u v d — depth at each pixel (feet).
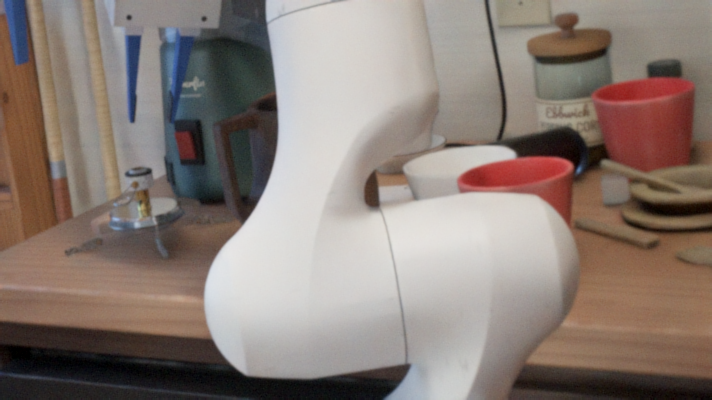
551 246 3.905
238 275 3.923
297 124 3.988
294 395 5.743
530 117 7.146
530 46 6.565
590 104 6.499
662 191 5.910
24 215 8.493
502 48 7.138
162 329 5.905
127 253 6.430
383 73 3.934
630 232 5.681
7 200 8.504
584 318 5.039
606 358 4.989
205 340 5.963
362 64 3.931
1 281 6.326
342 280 3.877
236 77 6.840
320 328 3.879
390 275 3.876
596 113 6.333
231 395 5.830
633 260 5.475
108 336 6.211
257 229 3.972
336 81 3.936
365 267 3.882
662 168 6.244
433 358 3.933
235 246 3.985
